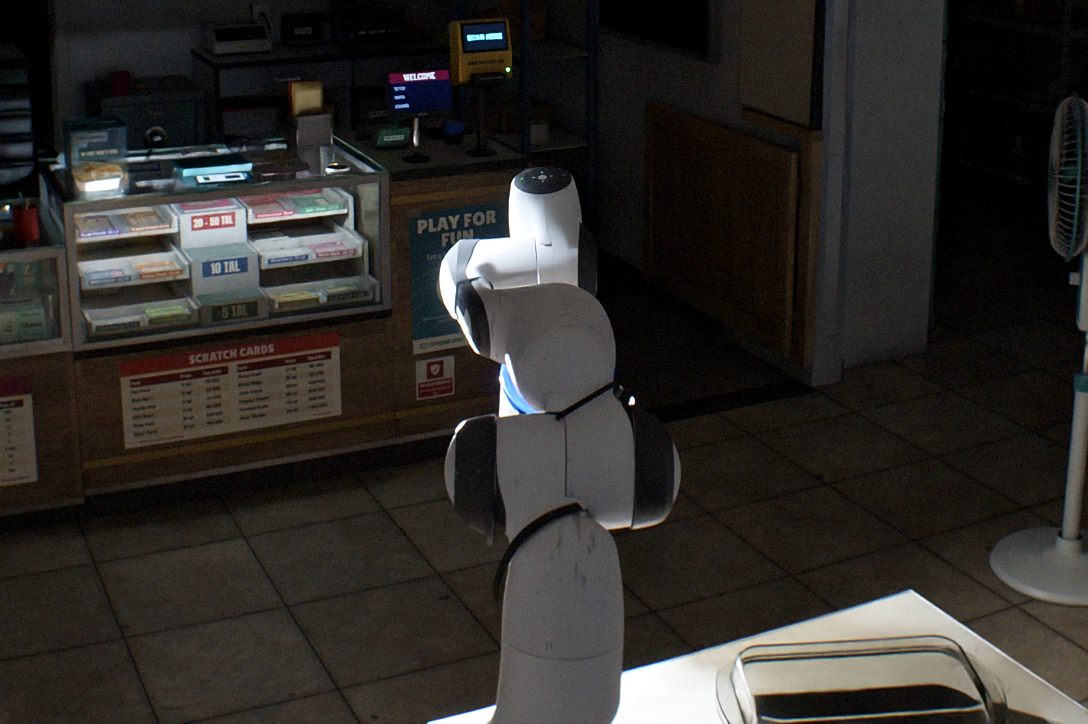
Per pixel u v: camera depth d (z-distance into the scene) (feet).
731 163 17.363
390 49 23.350
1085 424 12.085
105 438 13.128
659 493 4.494
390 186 14.009
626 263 20.260
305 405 13.936
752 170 16.975
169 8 23.180
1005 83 25.847
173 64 23.332
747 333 17.222
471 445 4.509
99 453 13.121
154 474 13.375
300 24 23.674
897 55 16.765
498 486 4.442
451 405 14.602
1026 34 26.070
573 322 4.754
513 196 5.928
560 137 21.209
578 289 5.073
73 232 12.758
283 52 23.020
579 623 4.224
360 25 23.875
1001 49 26.603
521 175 5.965
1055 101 23.894
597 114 20.798
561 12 21.596
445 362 14.519
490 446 4.497
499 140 21.079
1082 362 12.053
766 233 16.798
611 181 20.554
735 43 17.544
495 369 14.775
